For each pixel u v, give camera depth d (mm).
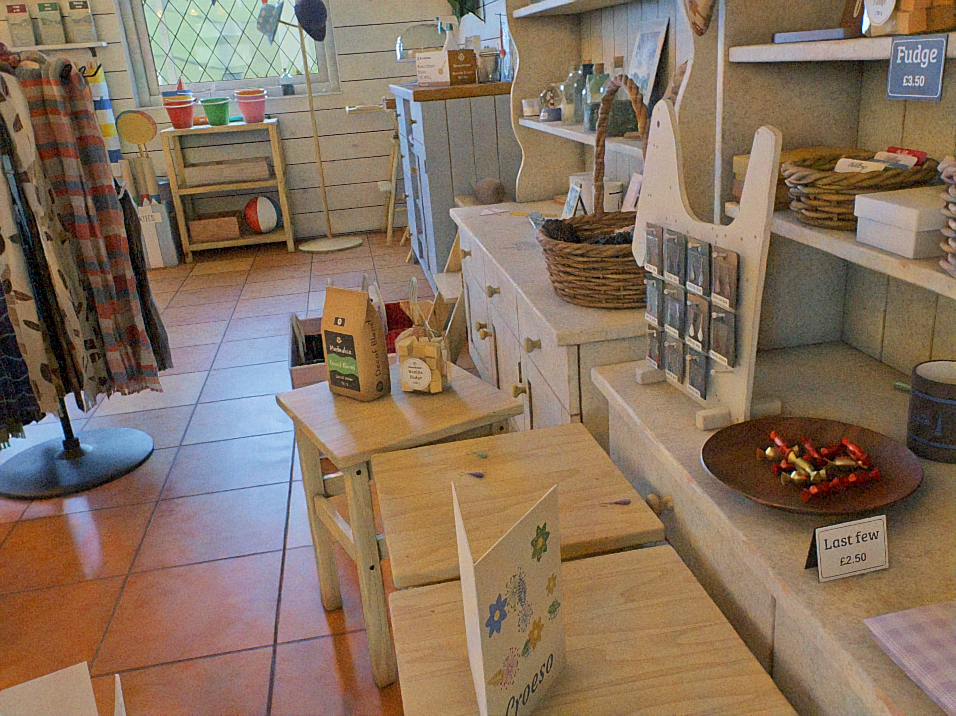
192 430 2551
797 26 1158
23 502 2190
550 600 748
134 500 2152
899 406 1088
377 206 5334
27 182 1942
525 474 1160
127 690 1481
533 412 1822
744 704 732
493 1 3790
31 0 4661
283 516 2014
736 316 1014
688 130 1323
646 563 940
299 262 4682
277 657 1531
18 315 1966
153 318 2503
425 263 3898
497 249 2013
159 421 2640
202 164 5025
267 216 4947
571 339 1390
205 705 1429
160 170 5053
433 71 3223
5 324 1997
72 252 2077
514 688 707
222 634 1607
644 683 765
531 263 1853
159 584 1783
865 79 1187
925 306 1122
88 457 2350
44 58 2095
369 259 4619
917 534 815
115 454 2367
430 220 3194
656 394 1185
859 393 1136
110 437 2482
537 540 711
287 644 1566
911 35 825
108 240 2151
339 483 1592
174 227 4974
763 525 849
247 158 5056
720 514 878
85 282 2122
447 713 749
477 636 660
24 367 2049
